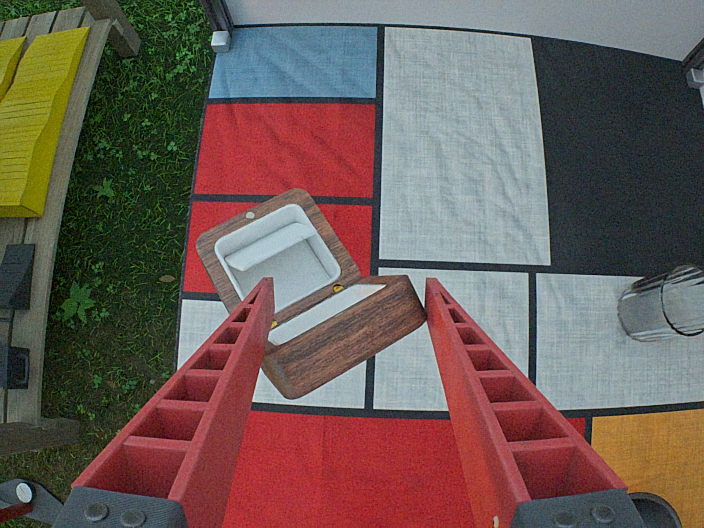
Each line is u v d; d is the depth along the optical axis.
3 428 0.936
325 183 0.535
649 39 0.528
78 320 1.331
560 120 0.542
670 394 0.476
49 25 1.300
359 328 0.180
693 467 0.458
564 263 0.510
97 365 1.304
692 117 0.539
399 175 0.534
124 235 1.375
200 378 0.124
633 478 0.461
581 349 0.491
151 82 1.472
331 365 0.177
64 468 1.247
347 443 0.482
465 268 0.512
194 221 0.532
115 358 1.307
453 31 0.569
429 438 0.481
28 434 1.021
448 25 0.567
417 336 0.501
